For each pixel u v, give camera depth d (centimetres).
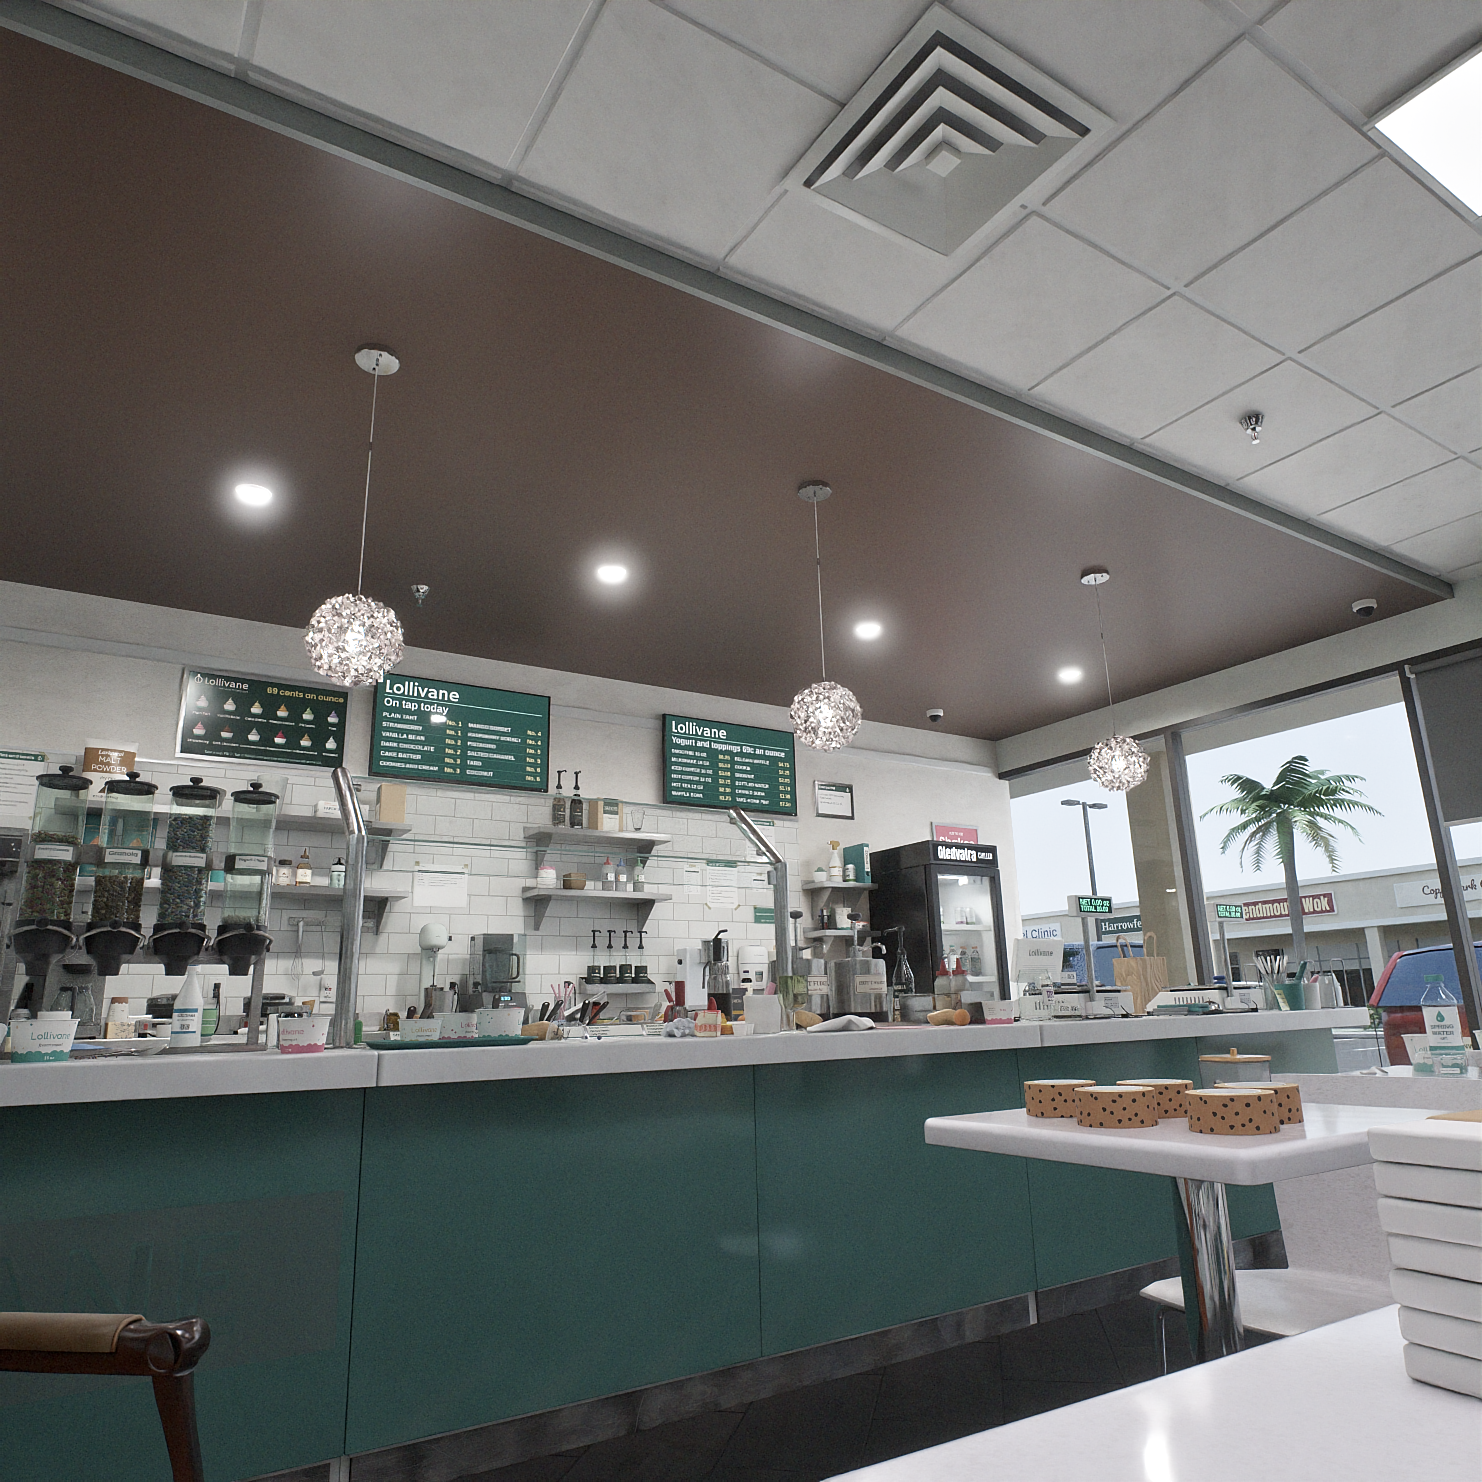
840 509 414.7
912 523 428.4
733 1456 220.8
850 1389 258.4
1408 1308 46.3
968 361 332.3
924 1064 303.6
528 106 233.9
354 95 229.5
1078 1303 317.1
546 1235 233.0
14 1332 100.4
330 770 512.7
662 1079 257.4
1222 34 220.4
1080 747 716.1
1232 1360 49.4
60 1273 184.4
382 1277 212.8
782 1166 270.0
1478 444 390.0
